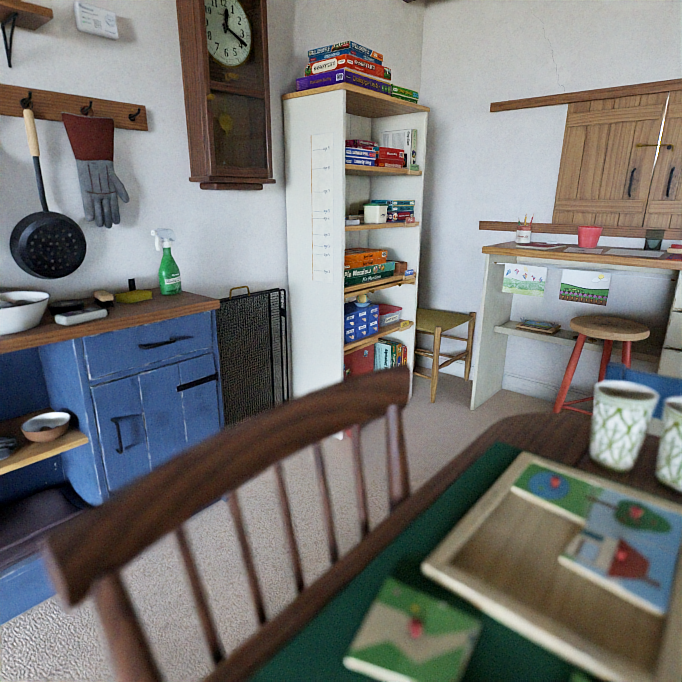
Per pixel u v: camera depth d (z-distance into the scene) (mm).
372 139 2443
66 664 1149
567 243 2409
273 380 2209
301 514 1694
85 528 327
